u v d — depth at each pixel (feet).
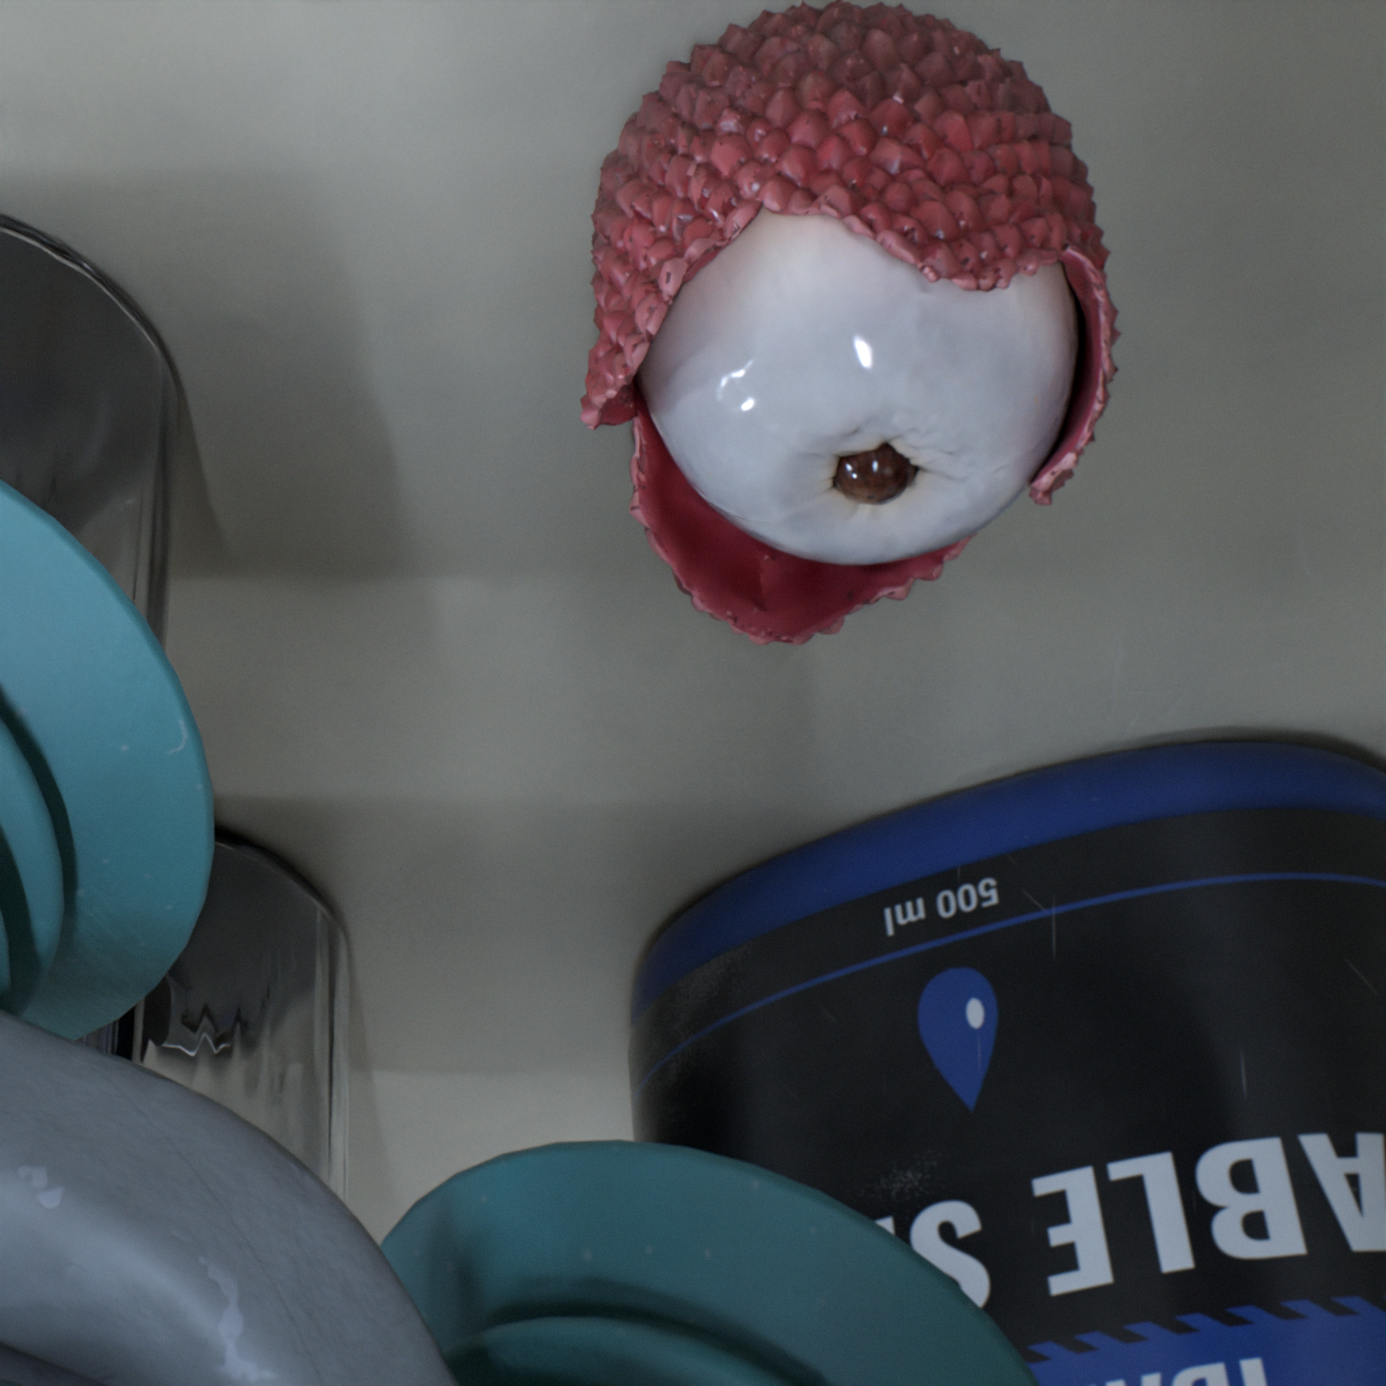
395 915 1.038
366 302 0.830
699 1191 0.420
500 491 0.882
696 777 0.973
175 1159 0.375
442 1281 0.442
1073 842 0.921
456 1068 1.104
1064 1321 0.827
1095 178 0.784
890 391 0.657
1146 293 0.811
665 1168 0.423
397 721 0.961
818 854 0.975
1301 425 0.844
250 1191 0.376
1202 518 0.873
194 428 0.870
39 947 0.425
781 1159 0.914
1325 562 0.883
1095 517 0.875
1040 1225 0.848
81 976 0.448
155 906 0.440
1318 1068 0.846
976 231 0.645
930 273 0.635
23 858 0.418
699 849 1.001
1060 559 0.889
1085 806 0.929
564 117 0.779
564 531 0.893
